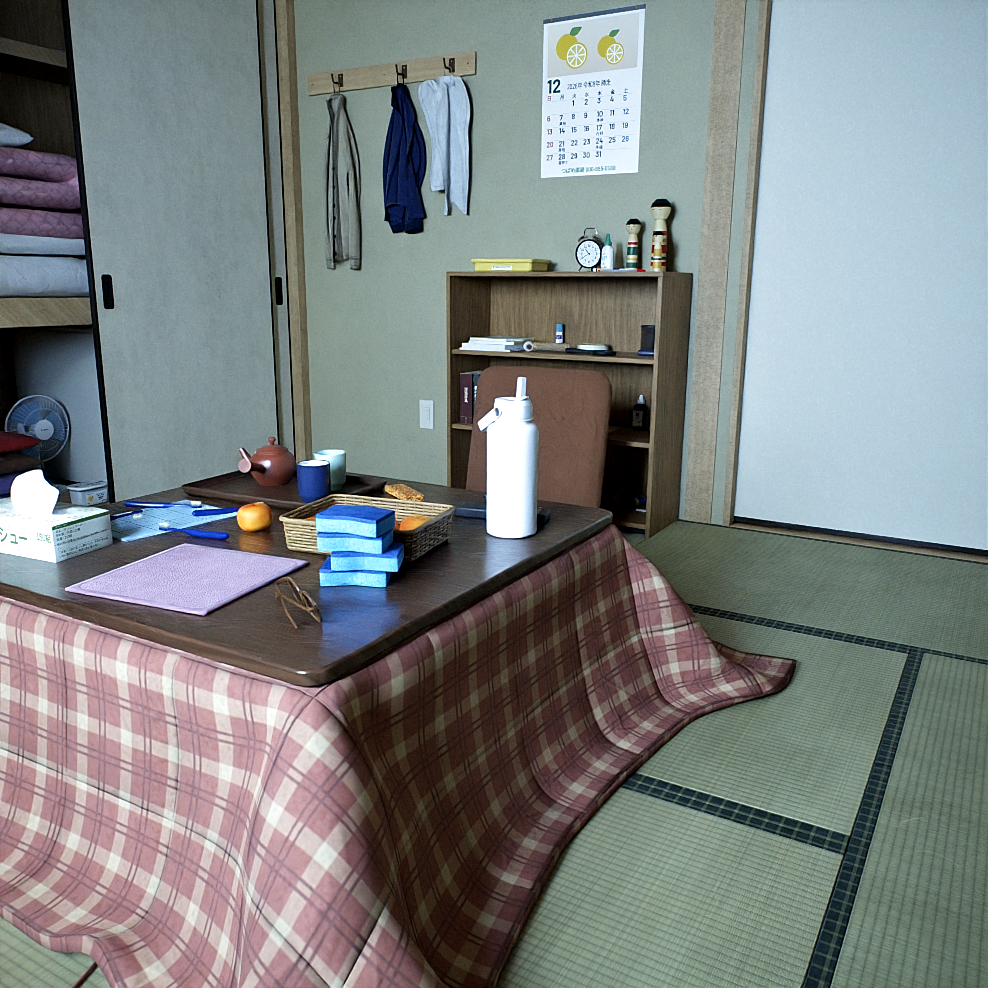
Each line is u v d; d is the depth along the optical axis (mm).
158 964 1080
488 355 3201
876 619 2295
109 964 1063
